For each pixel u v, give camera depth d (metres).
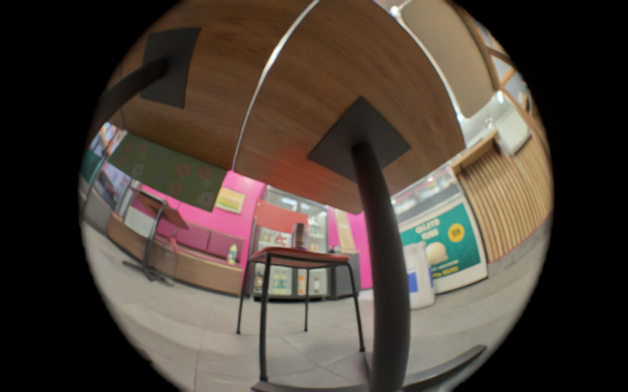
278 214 0.939
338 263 0.573
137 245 0.765
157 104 0.208
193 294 0.856
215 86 0.242
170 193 0.336
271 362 0.250
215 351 0.206
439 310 0.495
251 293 1.367
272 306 1.316
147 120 0.232
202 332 0.299
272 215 0.904
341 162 0.482
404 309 0.166
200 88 0.233
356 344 0.410
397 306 0.172
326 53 0.209
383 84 0.259
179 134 0.335
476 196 0.790
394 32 0.137
